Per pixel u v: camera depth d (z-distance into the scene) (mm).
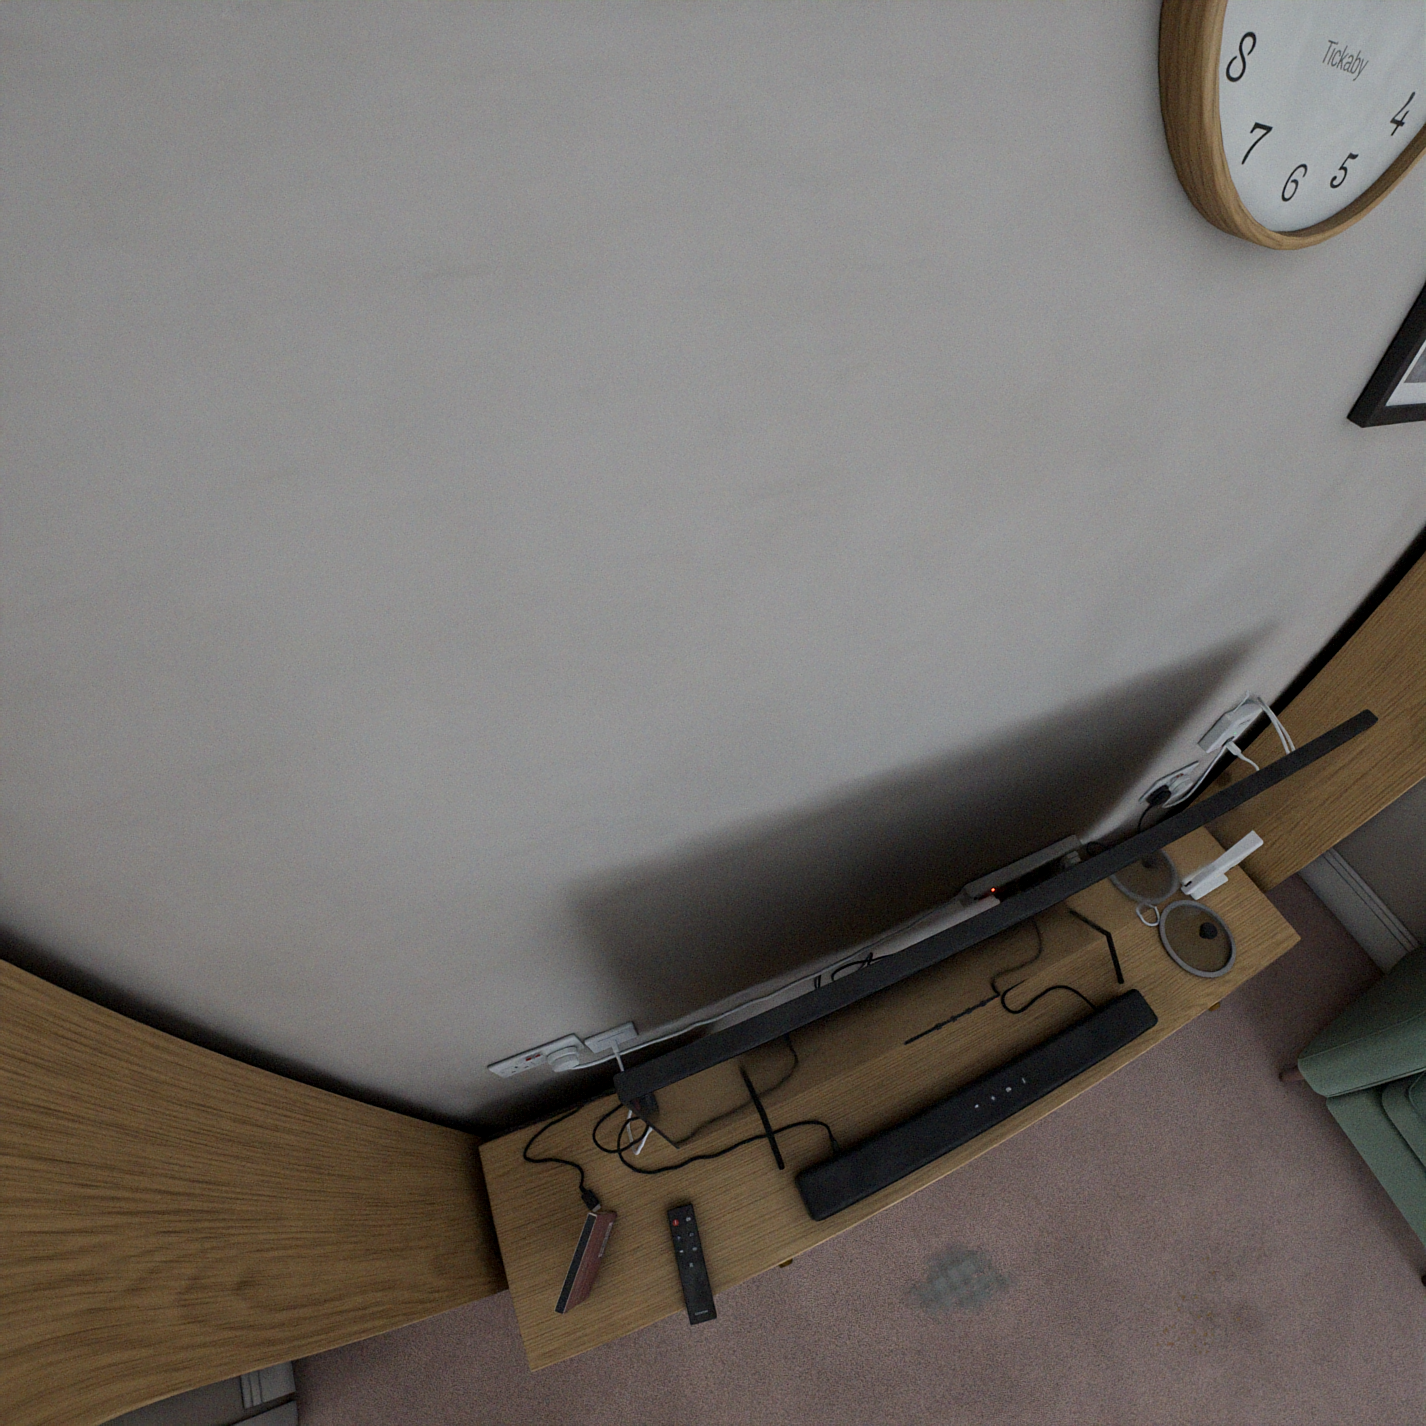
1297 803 1284
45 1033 349
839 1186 979
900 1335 1212
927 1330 1217
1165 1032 1192
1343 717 1142
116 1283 319
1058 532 516
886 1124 1093
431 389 257
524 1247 951
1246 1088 1527
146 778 330
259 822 394
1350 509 731
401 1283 674
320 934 514
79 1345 278
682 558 383
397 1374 1115
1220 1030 1629
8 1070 309
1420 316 463
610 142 214
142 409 210
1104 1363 1157
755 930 950
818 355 318
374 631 332
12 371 176
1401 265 421
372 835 451
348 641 329
